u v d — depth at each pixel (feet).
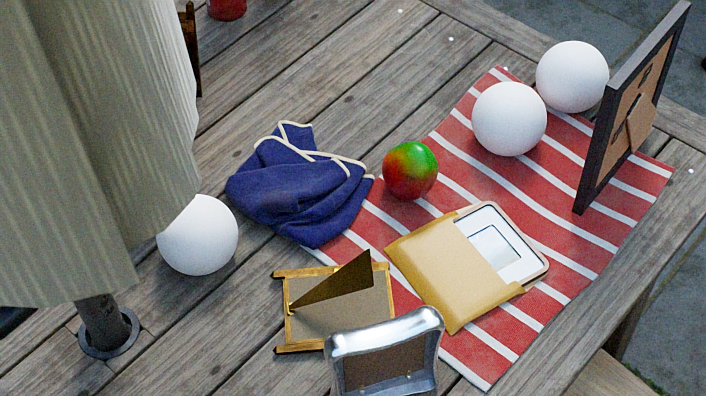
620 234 3.733
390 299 3.538
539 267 3.629
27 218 2.111
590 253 3.685
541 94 4.128
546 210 3.826
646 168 3.950
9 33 1.739
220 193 3.945
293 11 4.656
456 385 3.352
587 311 3.529
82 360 3.454
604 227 3.762
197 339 3.497
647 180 3.909
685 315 6.271
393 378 3.240
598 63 4.009
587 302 3.554
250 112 4.227
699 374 5.996
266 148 4.011
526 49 4.439
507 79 4.300
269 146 4.019
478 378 3.354
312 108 4.233
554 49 4.074
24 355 3.483
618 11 8.209
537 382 3.350
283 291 3.621
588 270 3.633
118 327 3.443
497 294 3.535
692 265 6.520
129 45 2.116
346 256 3.708
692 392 5.918
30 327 3.549
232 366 3.422
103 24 2.008
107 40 2.038
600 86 4.023
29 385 3.396
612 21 8.133
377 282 3.586
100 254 2.270
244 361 3.454
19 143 1.935
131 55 2.135
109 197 2.291
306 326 3.477
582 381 4.363
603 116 3.337
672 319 6.254
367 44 4.490
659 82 3.736
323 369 3.405
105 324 3.369
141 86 2.209
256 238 3.784
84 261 2.266
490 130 3.868
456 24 4.563
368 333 2.964
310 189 3.768
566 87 4.002
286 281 3.598
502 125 3.835
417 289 3.588
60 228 2.157
